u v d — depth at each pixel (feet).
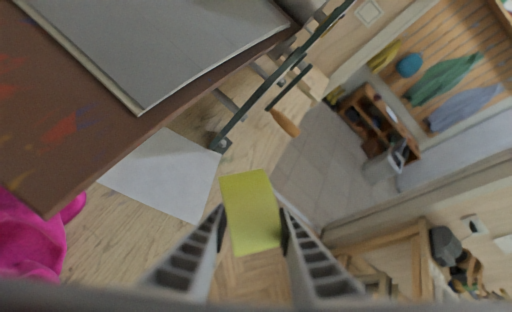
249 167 1.655
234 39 0.916
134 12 0.665
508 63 6.824
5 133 0.377
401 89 8.818
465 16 6.619
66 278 0.813
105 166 0.466
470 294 3.792
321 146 7.696
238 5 1.087
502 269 4.012
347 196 7.277
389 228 4.568
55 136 0.427
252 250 0.402
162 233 1.121
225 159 1.566
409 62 7.721
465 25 6.748
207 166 1.455
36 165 0.386
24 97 0.420
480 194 3.312
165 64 0.648
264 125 1.959
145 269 0.999
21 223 0.782
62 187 0.398
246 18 1.066
